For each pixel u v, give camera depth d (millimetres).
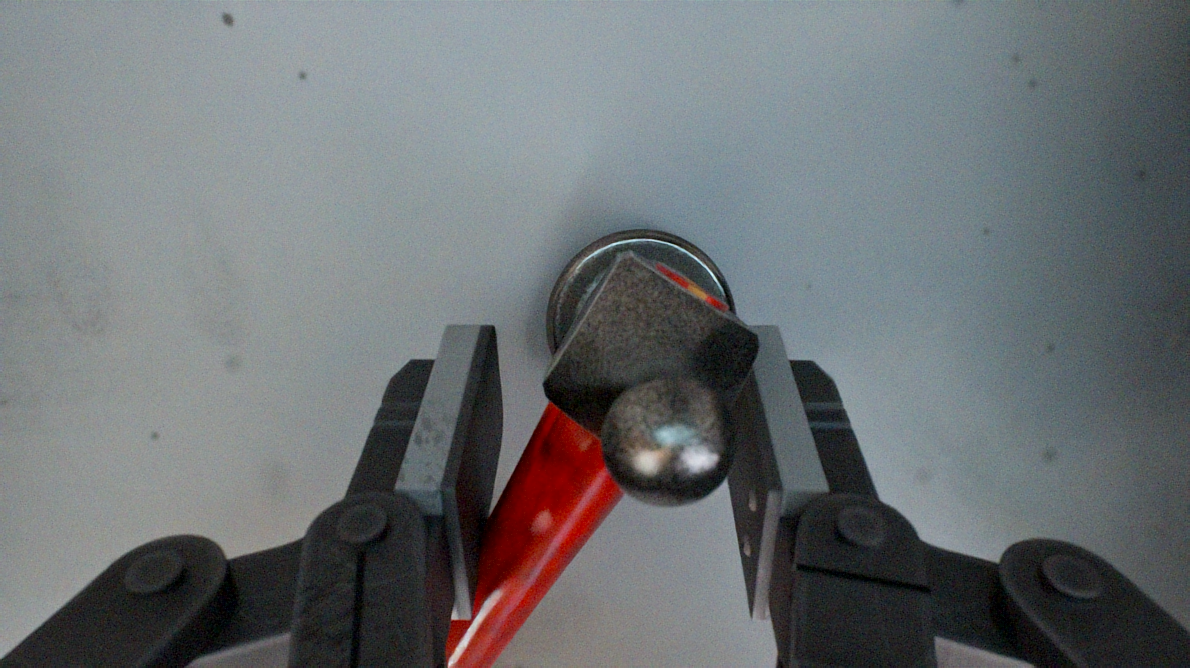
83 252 142
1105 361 150
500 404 130
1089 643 74
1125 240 149
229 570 83
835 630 75
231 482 145
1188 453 152
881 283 148
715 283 135
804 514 87
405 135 143
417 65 142
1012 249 148
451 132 143
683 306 95
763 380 109
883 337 148
